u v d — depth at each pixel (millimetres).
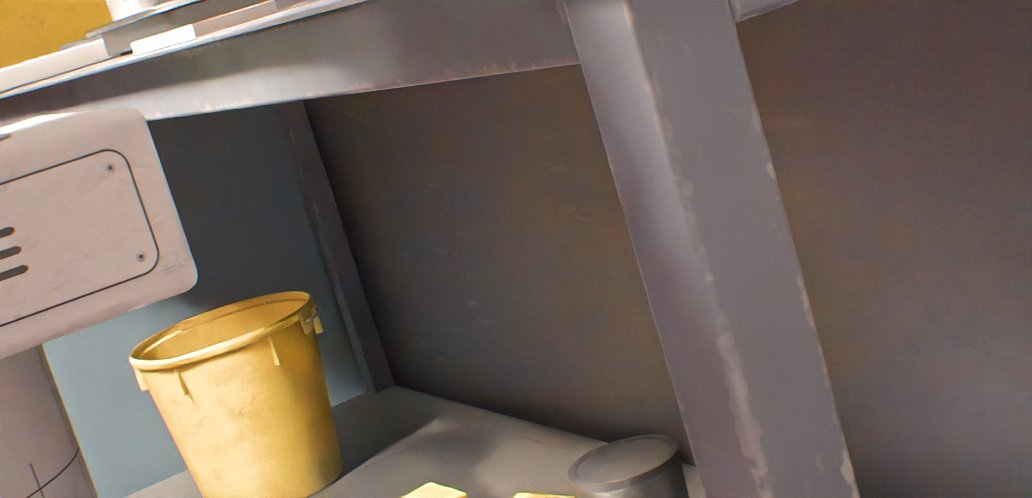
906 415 1553
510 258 2184
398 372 2710
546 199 2035
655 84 488
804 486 522
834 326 1604
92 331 2461
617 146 516
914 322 1493
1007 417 1427
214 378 2111
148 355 2265
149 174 616
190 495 2366
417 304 2530
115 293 613
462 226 2281
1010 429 1429
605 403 2094
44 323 602
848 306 1572
